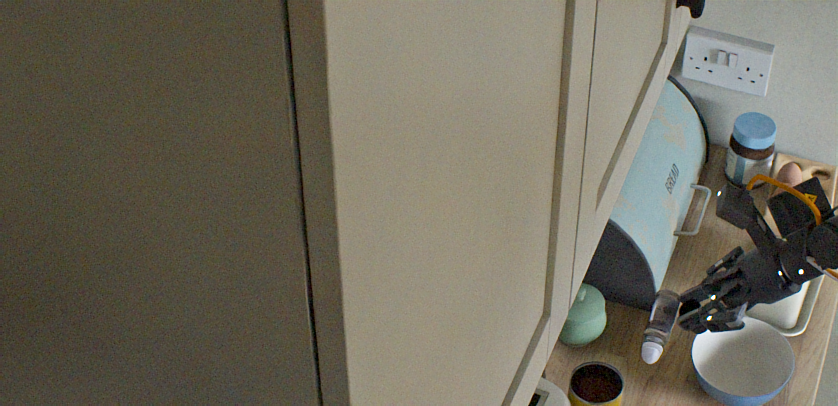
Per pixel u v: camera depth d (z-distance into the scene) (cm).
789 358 190.2
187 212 67.8
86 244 73.0
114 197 69.3
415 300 83.4
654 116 214.9
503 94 91.6
